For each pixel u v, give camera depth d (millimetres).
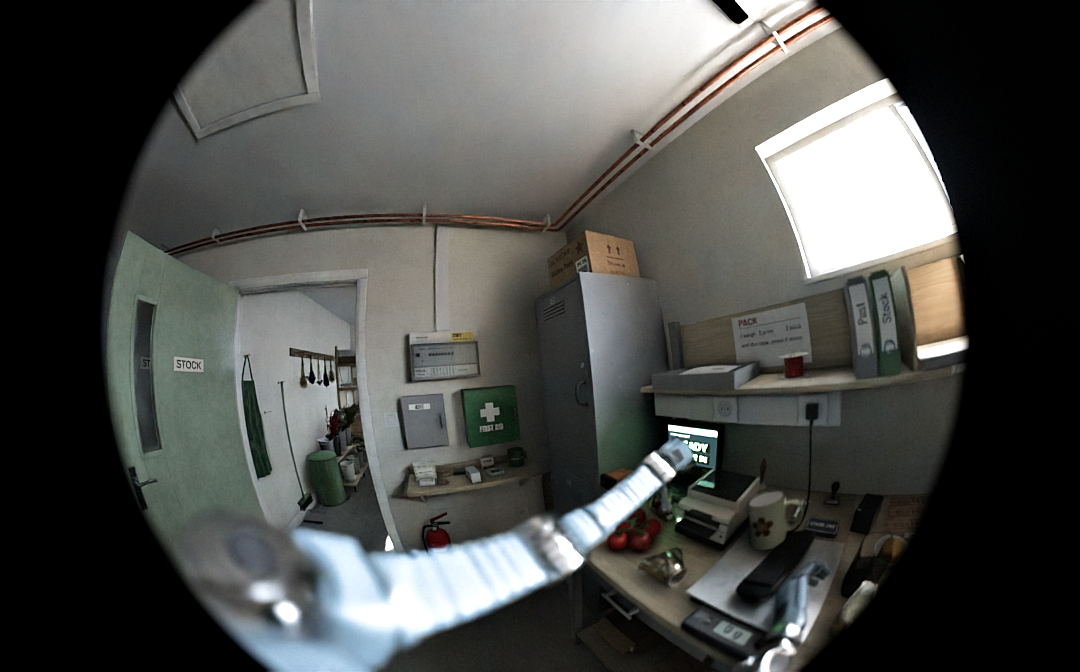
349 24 235
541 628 734
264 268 1039
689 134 827
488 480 1210
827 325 438
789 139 458
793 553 199
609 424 927
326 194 994
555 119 848
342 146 737
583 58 541
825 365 442
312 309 2563
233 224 804
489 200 1422
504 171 1175
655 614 271
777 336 611
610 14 348
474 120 811
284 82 300
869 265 283
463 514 1331
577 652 540
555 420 1202
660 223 1103
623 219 1341
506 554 193
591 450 926
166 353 318
